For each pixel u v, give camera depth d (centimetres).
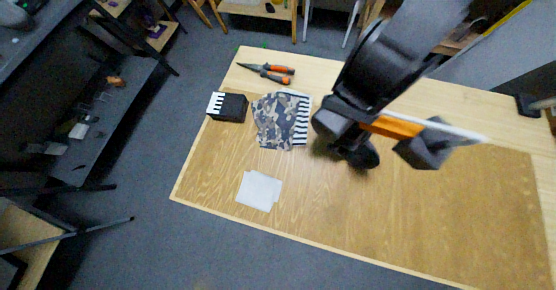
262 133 37.2
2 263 69.6
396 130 17.6
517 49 67.3
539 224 28.9
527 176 31.9
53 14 66.6
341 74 15.5
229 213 32.3
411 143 15.3
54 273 97.4
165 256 98.9
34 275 70.1
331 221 31.0
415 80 11.2
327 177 33.8
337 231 30.4
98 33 119.3
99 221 107.3
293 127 34.4
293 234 30.6
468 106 38.0
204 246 100.0
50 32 68.2
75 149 100.2
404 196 31.9
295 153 35.8
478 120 36.7
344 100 17.7
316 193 32.8
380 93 14.3
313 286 90.9
